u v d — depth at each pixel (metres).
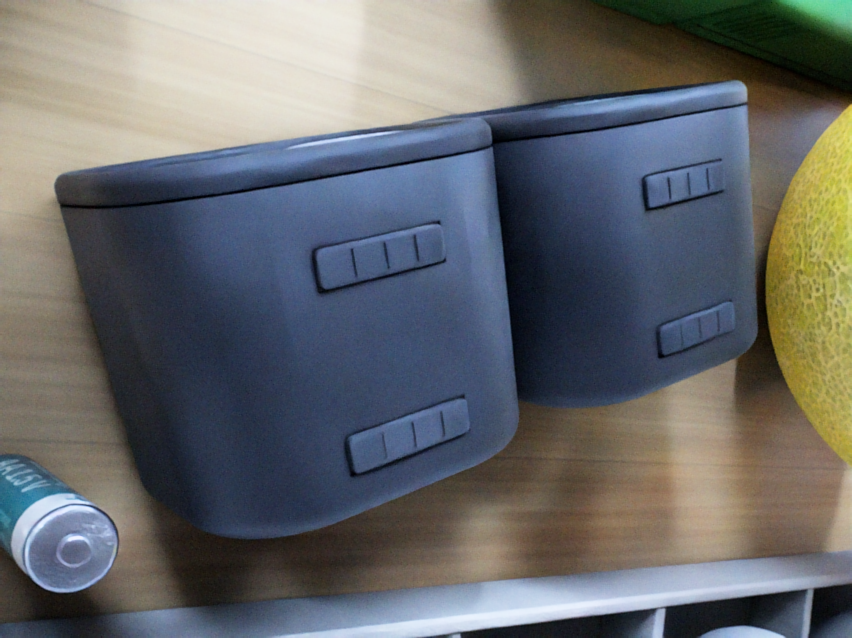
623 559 0.310
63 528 0.158
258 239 0.159
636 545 0.314
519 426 0.280
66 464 0.204
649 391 0.223
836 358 0.274
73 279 0.203
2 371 0.196
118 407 0.210
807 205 0.287
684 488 0.326
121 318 0.171
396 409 0.179
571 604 0.260
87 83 0.202
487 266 0.190
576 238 0.208
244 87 0.222
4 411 0.196
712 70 0.320
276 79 0.227
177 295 0.160
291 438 0.167
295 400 0.166
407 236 0.175
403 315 0.177
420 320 0.180
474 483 0.271
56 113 0.198
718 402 0.334
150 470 0.187
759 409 0.348
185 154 0.212
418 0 0.249
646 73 0.301
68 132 0.200
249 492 0.169
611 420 0.303
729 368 0.336
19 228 0.196
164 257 0.158
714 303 0.231
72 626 0.199
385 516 0.254
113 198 0.159
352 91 0.239
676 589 0.289
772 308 0.308
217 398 0.164
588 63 0.286
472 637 0.270
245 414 0.165
